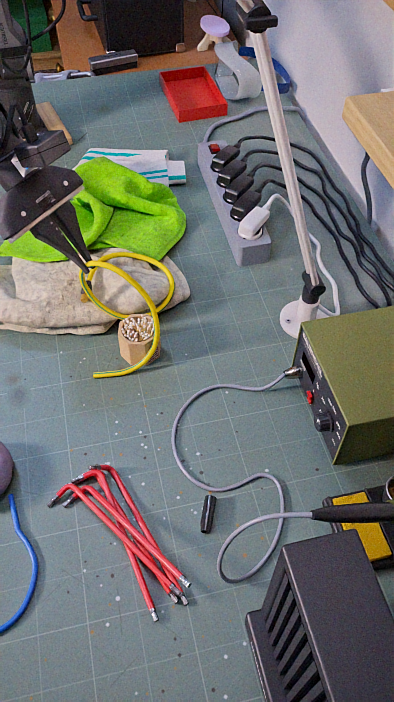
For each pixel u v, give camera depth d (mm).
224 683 554
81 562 624
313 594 412
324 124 1116
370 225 1006
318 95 1119
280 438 717
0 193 1017
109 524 633
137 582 611
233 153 992
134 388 763
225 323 833
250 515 656
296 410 742
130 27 1370
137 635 579
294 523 651
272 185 1033
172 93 1223
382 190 945
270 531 645
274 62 1279
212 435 720
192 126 1150
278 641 549
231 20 1572
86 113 1179
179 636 579
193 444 712
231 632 581
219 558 565
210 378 773
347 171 1056
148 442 714
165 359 793
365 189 917
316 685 404
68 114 1177
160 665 563
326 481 682
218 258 916
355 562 426
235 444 712
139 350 761
